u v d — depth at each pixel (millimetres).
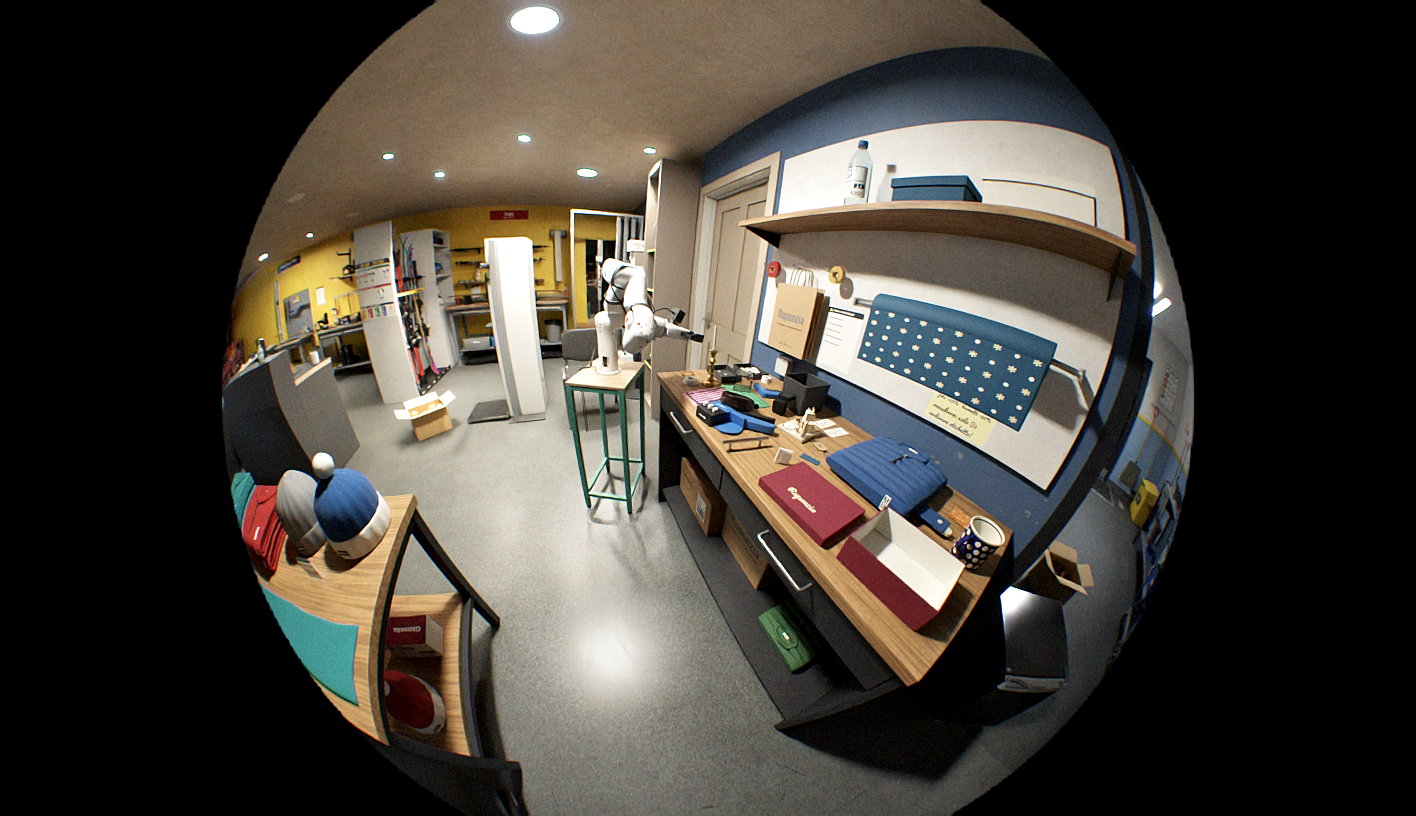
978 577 408
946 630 322
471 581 1004
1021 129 282
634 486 1630
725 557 1264
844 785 391
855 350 961
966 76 325
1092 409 331
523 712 578
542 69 681
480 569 1076
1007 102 271
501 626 865
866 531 518
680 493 1637
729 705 744
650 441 2306
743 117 1206
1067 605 748
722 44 627
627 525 1508
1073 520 1430
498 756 369
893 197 571
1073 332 354
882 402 904
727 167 1552
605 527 1473
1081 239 222
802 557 503
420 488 1408
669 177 1771
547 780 354
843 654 422
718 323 2164
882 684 330
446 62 370
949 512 596
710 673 859
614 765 484
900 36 356
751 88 920
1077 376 323
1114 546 908
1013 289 475
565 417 2500
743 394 1172
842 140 824
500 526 1337
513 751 417
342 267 2159
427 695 318
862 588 421
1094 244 198
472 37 302
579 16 402
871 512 600
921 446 784
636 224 3388
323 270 1927
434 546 610
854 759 490
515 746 439
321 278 1951
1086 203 172
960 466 670
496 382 3030
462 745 257
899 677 303
